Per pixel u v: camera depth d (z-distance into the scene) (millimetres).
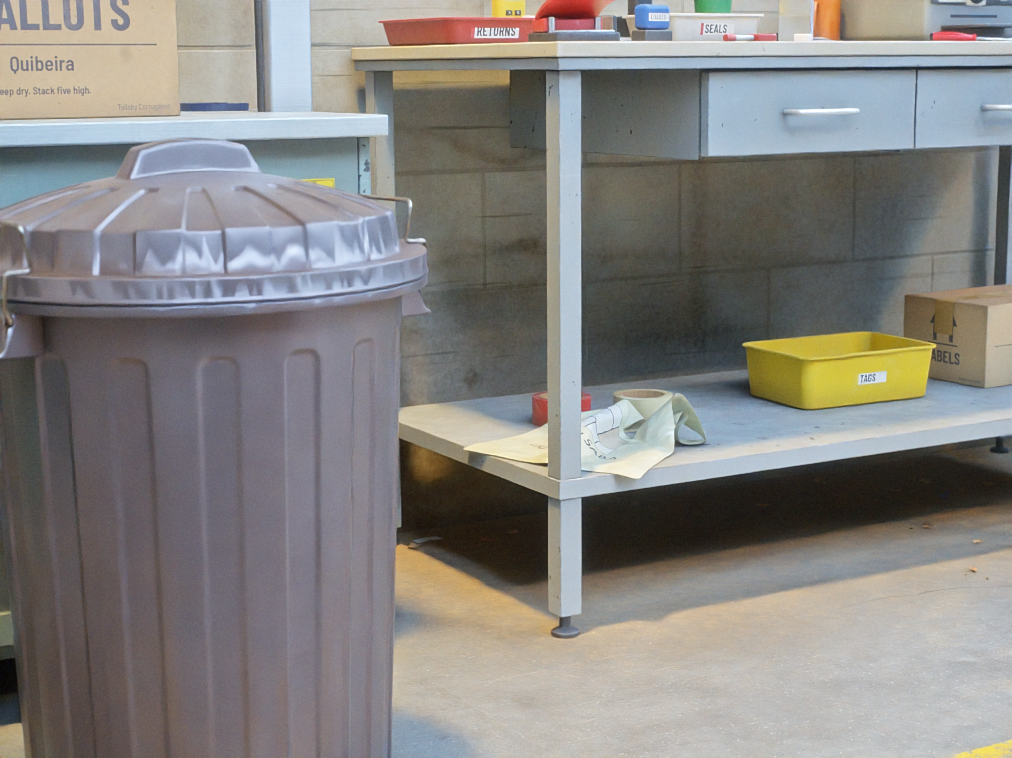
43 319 1843
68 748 1950
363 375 1947
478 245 3374
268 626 1904
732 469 2860
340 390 1910
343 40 3178
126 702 1903
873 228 3848
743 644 2718
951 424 3100
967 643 2714
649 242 3566
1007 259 3949
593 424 2906
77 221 1834
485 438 3016
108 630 1890
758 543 3287
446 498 3419
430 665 2635
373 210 1994
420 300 2133
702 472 2831
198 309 1783
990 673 2580
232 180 1951
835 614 2863
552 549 2743
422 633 2784
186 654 1886
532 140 3202
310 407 1890
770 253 3720
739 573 3094
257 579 1888
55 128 2289
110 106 2471
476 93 3325
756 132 2792
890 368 3292
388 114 3156
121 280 1775
